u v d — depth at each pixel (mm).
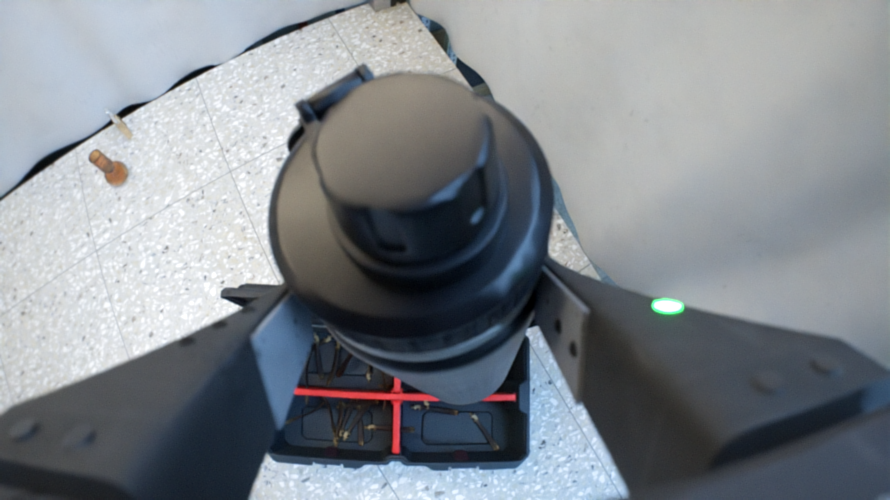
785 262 418
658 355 57
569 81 619
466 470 661
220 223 729
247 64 828
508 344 118
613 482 676
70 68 596
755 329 59
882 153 253
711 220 483
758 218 417
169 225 716
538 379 716
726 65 366
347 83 98
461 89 70
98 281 669
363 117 69
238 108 797
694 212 501
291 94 817
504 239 87
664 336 62
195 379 58
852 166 285
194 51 765
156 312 671
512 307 94
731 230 464
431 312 82
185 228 719
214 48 775
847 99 260
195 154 760
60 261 667
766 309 455
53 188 704
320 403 659
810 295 386
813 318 383
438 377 120
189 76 1214
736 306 511
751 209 419
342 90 98
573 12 517
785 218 385
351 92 71
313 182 96
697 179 466
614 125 587
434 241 70
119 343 645
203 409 55
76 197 706
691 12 375
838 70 255
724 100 387
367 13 896
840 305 345
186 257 705
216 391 60
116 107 754
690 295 612
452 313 83
